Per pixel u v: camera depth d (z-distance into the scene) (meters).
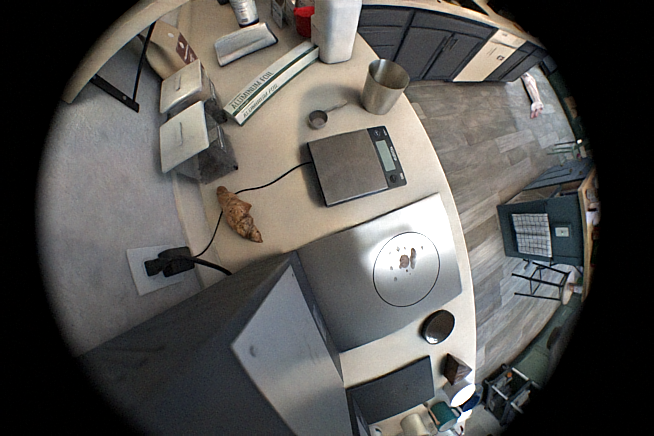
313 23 0.331
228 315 0.087
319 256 0.401
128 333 0.078
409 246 0.401
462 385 0.331
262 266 0.281
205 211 0.421
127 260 0.174
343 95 0.433
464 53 0.878
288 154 0.426
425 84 1.391
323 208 0.420
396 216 0.404
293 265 0.306
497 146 1.362
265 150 0.427
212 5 0.471
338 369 0.292
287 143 0.427
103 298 0.116
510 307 1.276
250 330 0.094
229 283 0.208
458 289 0.394
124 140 0.201
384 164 0.399
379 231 0.403
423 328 0.396
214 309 0.105
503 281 1.294
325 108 0.431
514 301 1.279
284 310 0.168
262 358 0.090
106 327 0.103
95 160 0.140
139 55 0.216
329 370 0.222
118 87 0.173
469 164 1.351
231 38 0.418
